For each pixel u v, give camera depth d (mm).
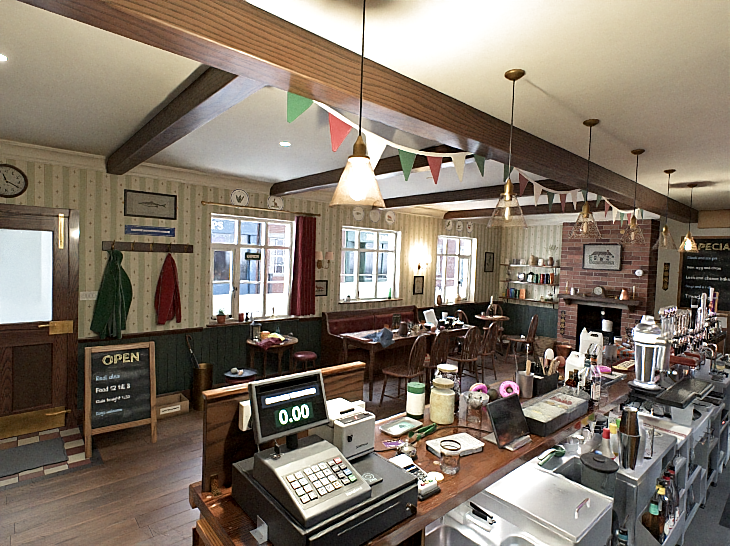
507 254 9009
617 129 2694
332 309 6113
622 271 6877
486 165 3841
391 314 6811
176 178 4557
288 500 1032
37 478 3123
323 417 1276
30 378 3820
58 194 3890
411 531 1186
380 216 6638
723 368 3771
